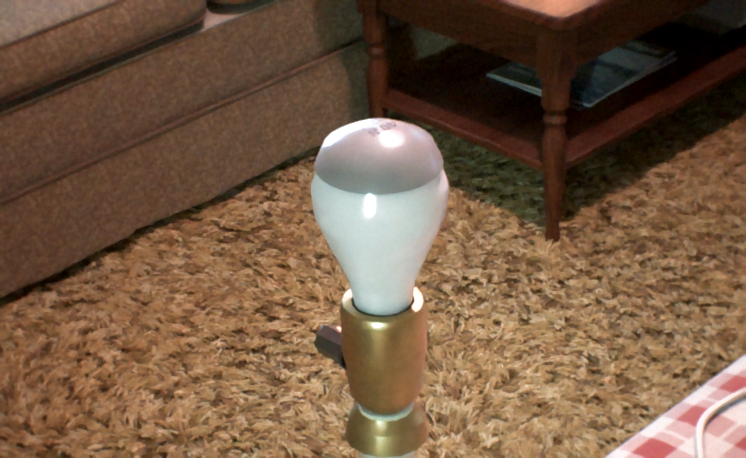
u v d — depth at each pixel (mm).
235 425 2499
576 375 2571
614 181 3073
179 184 2948
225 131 2984
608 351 2618
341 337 821
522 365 2599
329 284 2808
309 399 2541
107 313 2765
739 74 3433
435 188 766
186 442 2471
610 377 2562
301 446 2438
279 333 2704
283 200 3043
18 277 2764
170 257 2897
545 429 2465
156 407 2534
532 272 2820
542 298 2758
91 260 2897
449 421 2490
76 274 2858
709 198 3006
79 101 2787
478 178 3085
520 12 2669
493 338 2675
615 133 2909
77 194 2795
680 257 2842
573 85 3048
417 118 2999
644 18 2841
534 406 2513
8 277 2750
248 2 2953
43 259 2784
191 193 2971
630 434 2443
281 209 3020
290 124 3096
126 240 2949
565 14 2633
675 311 2709
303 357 2632
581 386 2546
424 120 2988
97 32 2726
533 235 2934
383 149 757
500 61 3163
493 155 3163
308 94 3101
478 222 2977
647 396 2518
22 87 2662
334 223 766
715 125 3239
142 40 2805
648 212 2973
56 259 2801
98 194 2828
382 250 767
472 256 2865
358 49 3155
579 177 3087
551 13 2638
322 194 767
